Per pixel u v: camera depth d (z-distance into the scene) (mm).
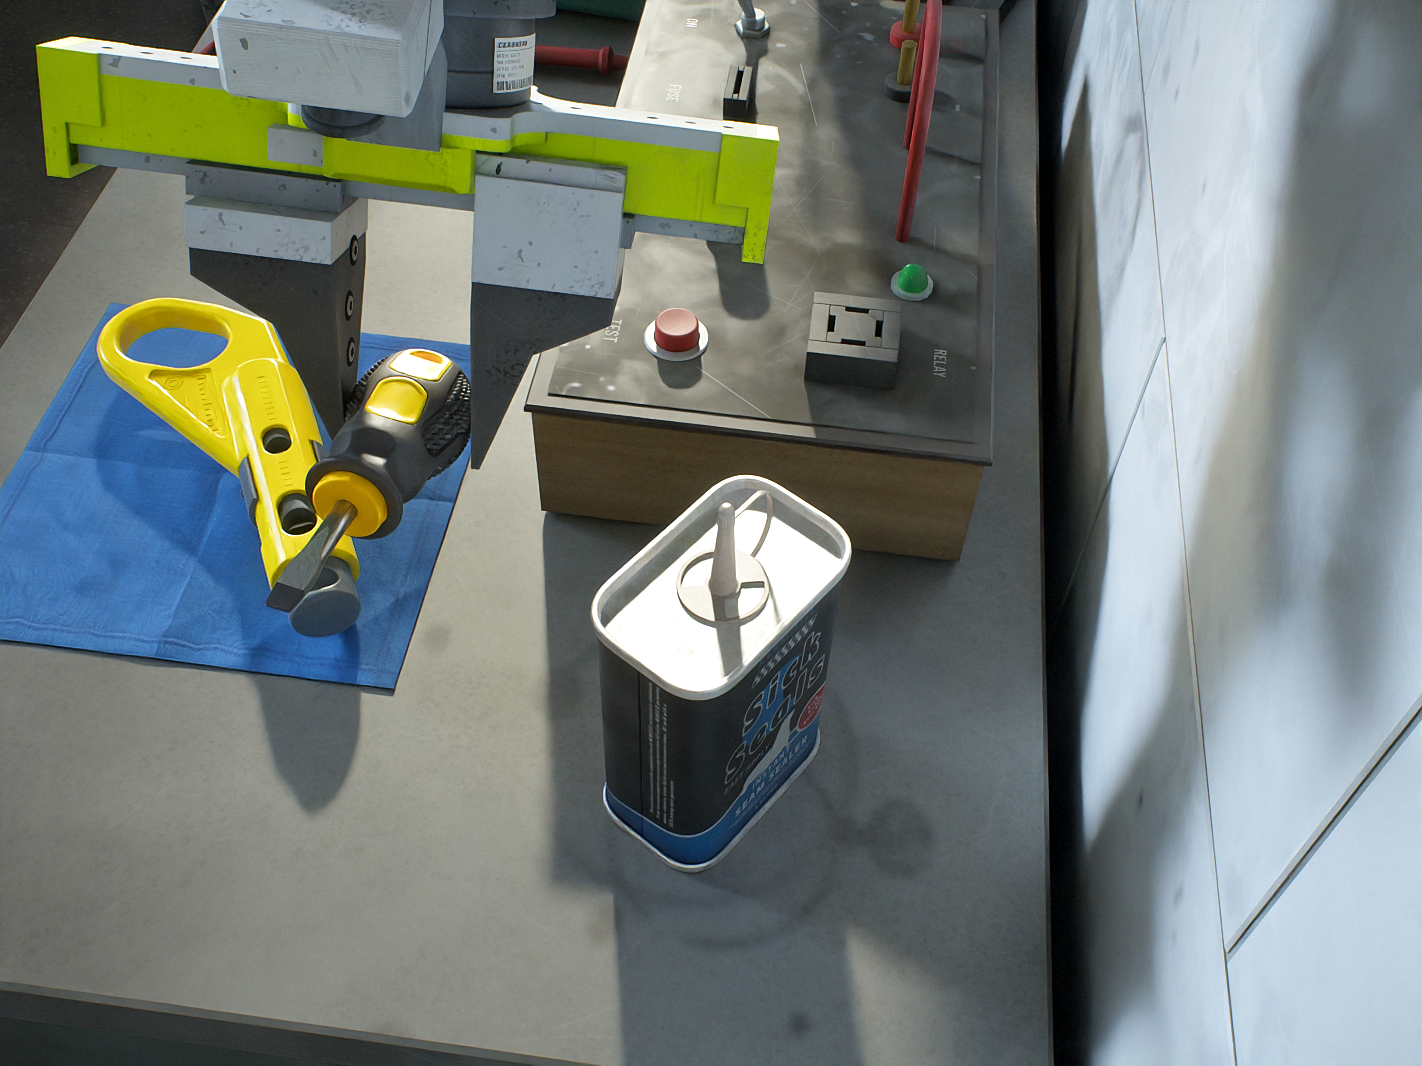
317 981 430
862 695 499
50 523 535
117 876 449
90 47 362
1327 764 273
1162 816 382
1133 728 424
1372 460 270
